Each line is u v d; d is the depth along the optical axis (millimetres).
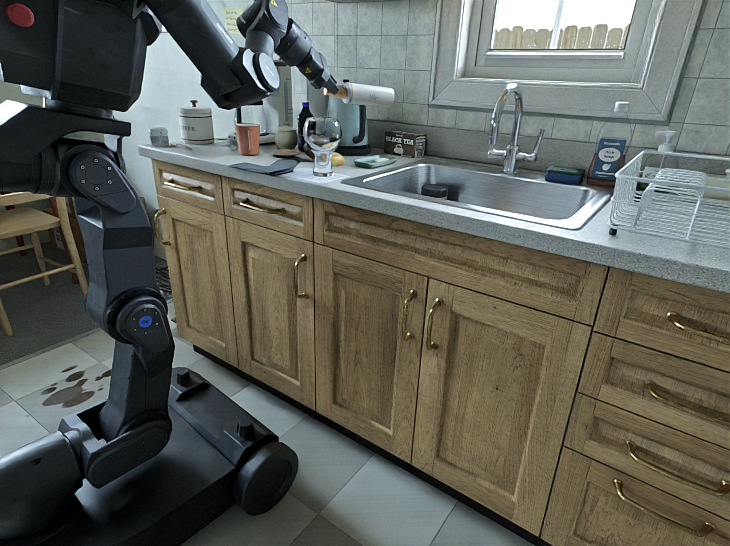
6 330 2158
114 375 1225
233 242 1579
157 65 2476
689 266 799
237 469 1306
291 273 1463
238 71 901
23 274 2771
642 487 1006
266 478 1333
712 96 1204
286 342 1583
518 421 1140
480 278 1073
